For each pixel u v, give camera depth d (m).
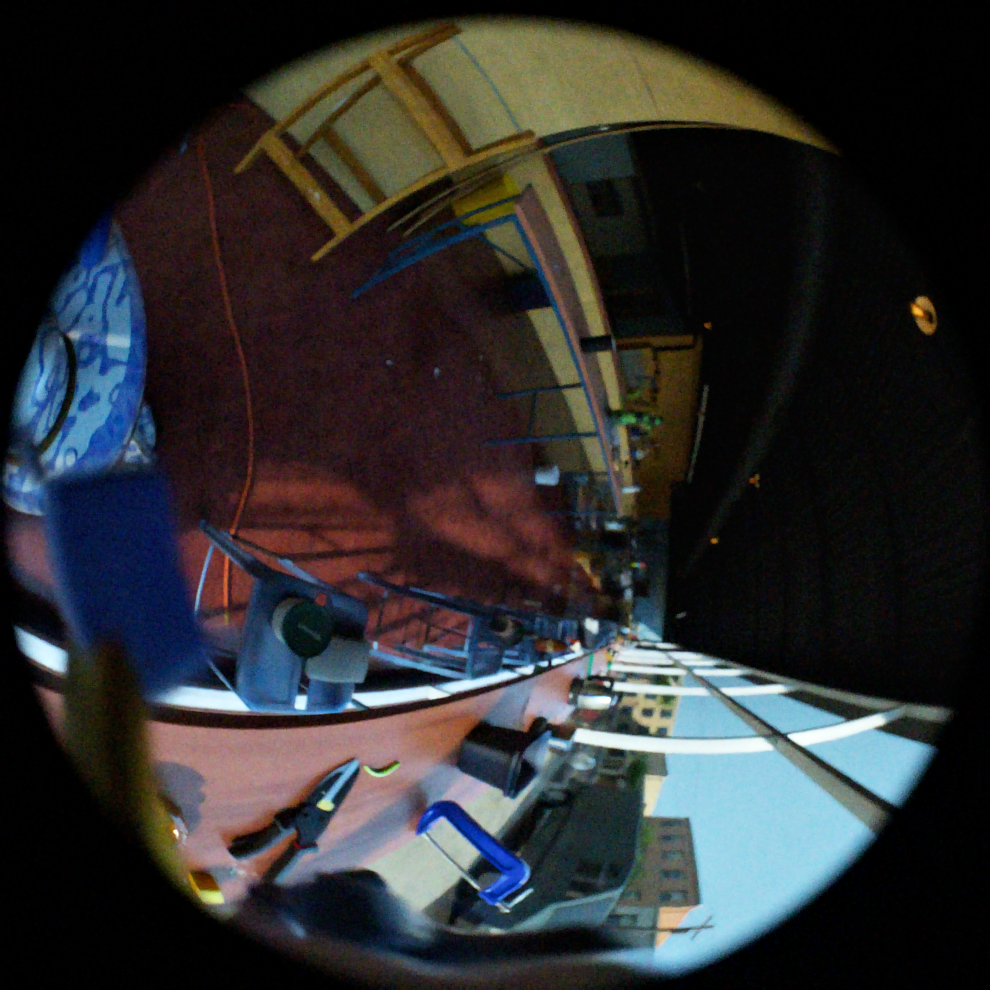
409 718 0.400
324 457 1.343
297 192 0.773
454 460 2.353
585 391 1.878
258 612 0.449
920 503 0.753
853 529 1.887
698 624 11.110
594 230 6.925
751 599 5.367
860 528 1.753
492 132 0.719
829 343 1.817
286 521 1.163
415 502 1.967
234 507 0.931
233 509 0.927
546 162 1.599
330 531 1.387
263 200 0.633
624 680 13.087
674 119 0.383
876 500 1.451
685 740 1.039
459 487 2.421
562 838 3.350
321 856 0.181
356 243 1.264
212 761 0.131
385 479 1.726
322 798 0.221
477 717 0.585
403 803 0.351
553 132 0.682
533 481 3.879
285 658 0.490
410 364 1.856
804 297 1.309
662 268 6.550
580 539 6.299
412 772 0.386
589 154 2.038
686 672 3.625
